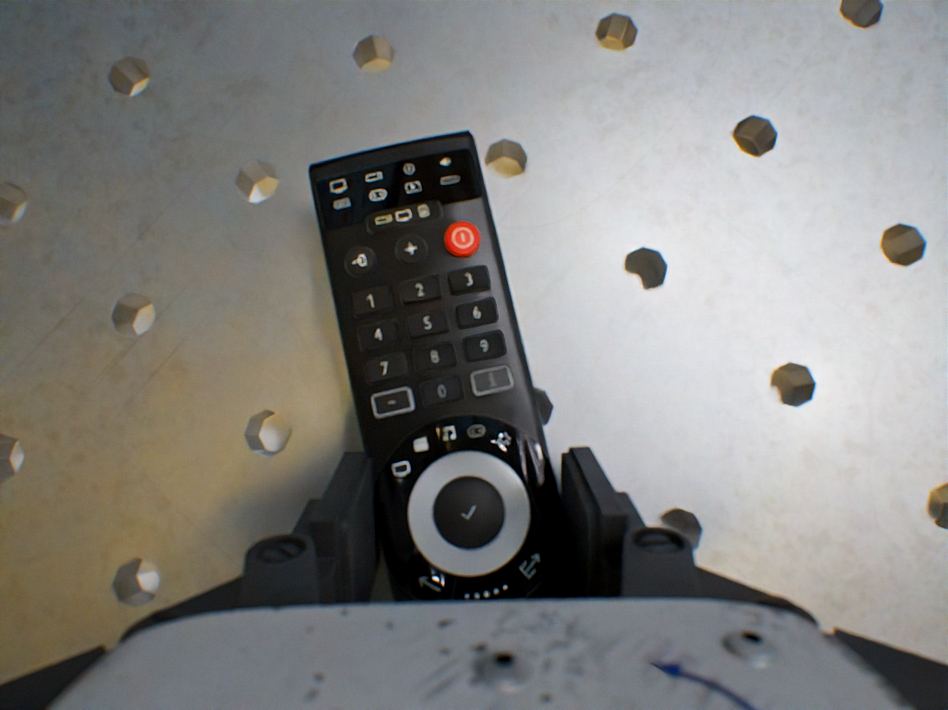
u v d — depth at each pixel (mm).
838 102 186
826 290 179
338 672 70
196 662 74
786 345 177
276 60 190
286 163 185
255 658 74
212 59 190
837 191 182
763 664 72
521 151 188
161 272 181
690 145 185
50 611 169
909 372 175
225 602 108
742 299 179
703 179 183
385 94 188
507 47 189
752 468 172
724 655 73
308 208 183
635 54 189
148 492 173
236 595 110
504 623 80
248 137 187
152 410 176
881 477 172
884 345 176
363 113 187
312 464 174
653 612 83
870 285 179
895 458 172
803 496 171
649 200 183
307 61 190
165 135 187
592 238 181
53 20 192
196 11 192
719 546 170
